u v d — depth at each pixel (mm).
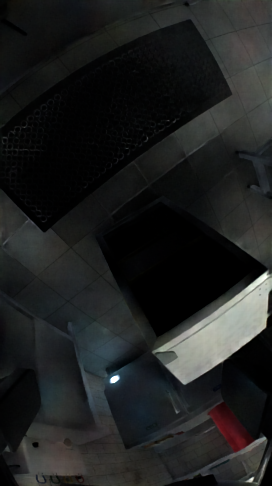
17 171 1057
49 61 859
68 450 738
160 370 1667
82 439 834
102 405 1701
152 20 887
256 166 1340
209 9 904
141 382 1667
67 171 1154
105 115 1087
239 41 1071
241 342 903
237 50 1104
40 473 493
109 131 1134
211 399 1283
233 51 1102
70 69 917
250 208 1751
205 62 1095
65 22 631
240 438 972
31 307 1444
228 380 79
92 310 1636
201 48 1040
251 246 1970
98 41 882
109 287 1593
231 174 1533
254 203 1744
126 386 1702
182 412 1313
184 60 1056
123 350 1988
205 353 808
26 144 1012
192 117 1247
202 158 1398
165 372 1632
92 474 878
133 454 1344
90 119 1070
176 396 1434
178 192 1449
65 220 1275
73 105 1009
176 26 934
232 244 864
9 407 54
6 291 1326
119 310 1727
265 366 1736
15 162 1031
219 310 689
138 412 1469
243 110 1334
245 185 1625
